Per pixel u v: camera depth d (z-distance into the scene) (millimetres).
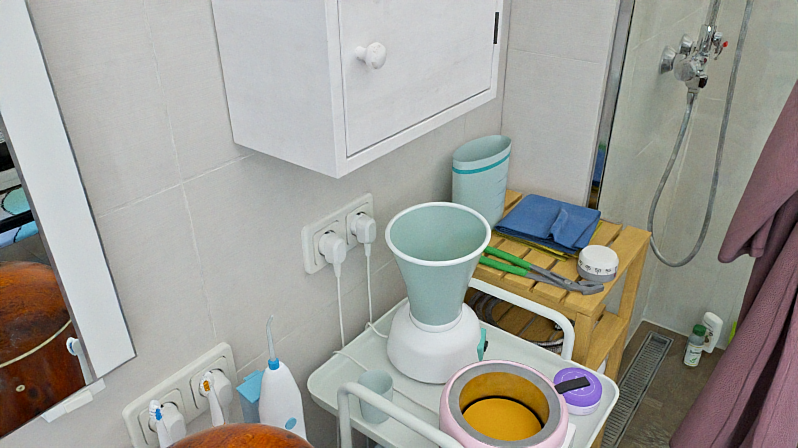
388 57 612
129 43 559
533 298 990
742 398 1015
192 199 671
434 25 661
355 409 868
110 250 608
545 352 940
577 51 1087
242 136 676
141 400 690
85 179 565
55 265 536
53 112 494
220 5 606
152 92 593
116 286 593
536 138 1212
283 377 695
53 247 529
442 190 1131
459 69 731
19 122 476
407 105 665
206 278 723
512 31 1148
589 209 1148
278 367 690
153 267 656
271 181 762
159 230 648
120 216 606
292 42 564
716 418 1069
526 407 815
